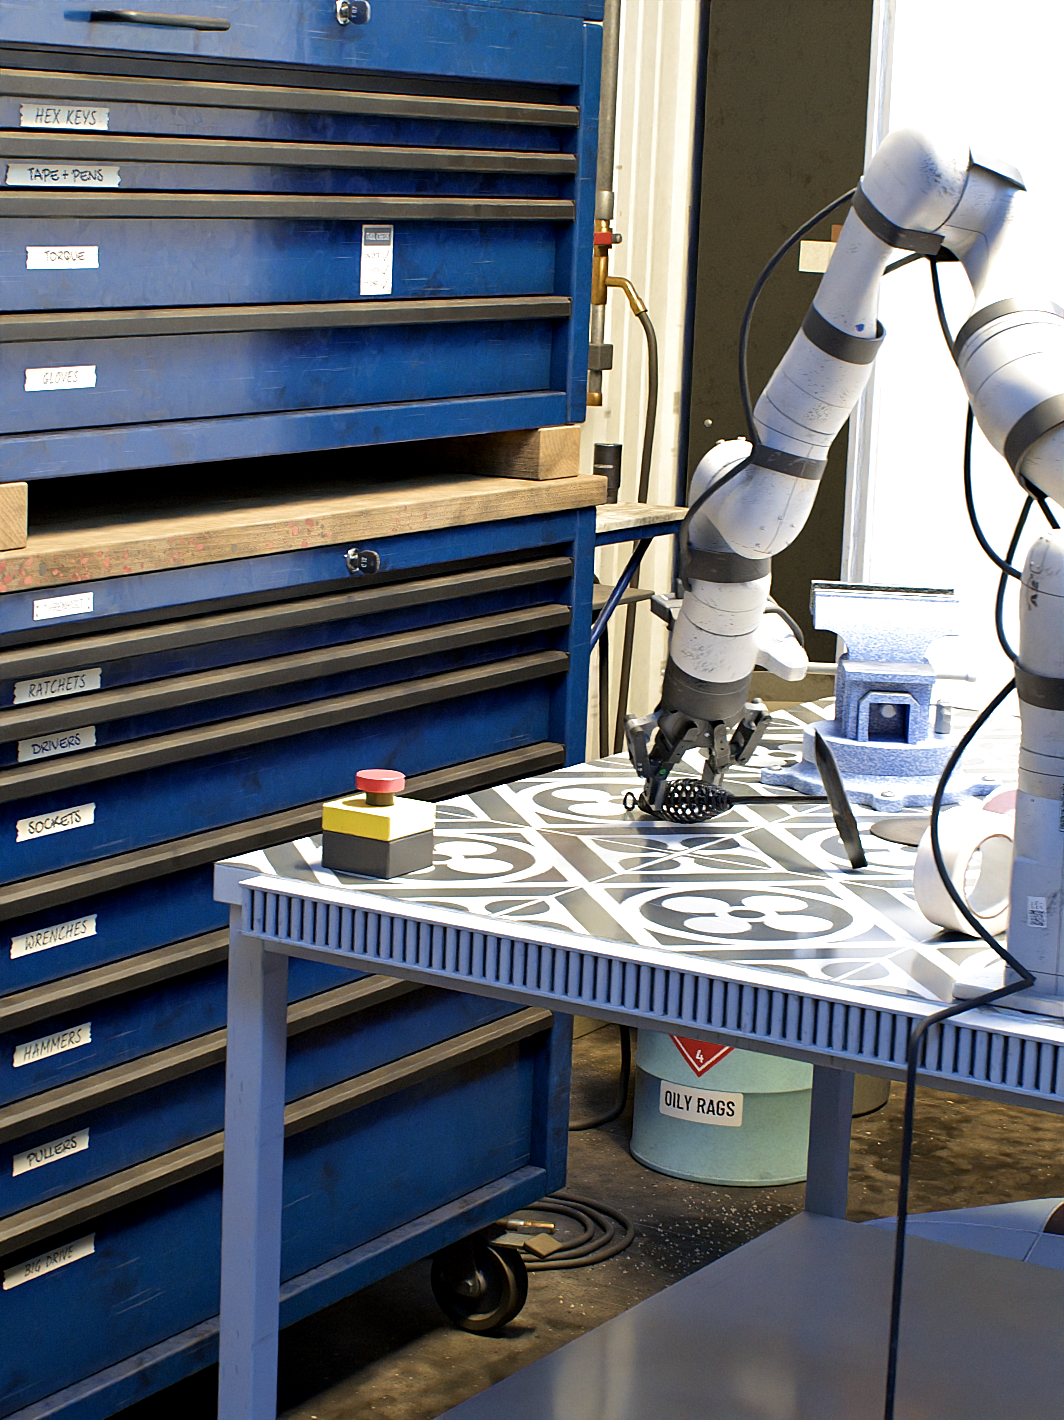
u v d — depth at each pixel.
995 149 2.486
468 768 3.631
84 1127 3.118
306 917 2.542
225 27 3.003
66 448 2.944
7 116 2.851
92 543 2.968
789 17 5.001
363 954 2.519
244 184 3.171
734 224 5.097
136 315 3.010
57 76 2.865
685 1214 4.336
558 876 2.628
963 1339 3.278
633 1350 3.211
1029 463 2.341
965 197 2.463
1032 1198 4.463
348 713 3.385
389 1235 3.632
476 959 2.459
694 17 5.094
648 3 4.997
